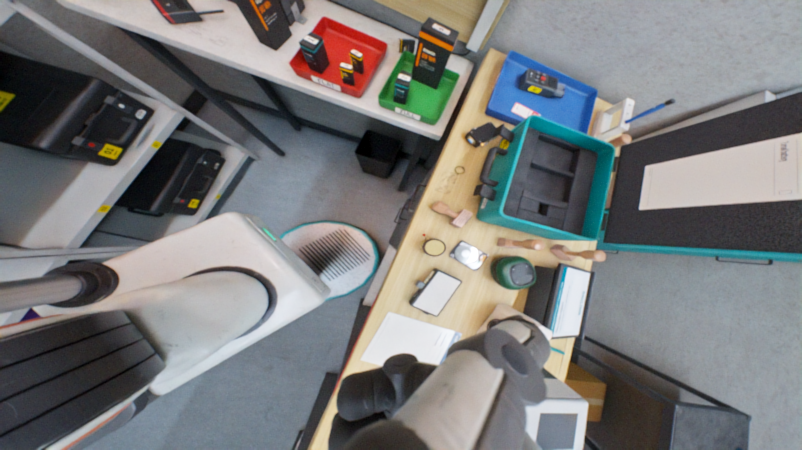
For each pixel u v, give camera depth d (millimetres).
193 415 1010
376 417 83
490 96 516
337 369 1173
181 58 947
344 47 516
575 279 456
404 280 420
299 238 981
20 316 597
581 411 330
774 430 699
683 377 917
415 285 423
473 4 468
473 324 440
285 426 1086
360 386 80
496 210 385
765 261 857
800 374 700
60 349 121
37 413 104
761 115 297
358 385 81
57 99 540
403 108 498
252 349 1097
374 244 1059
